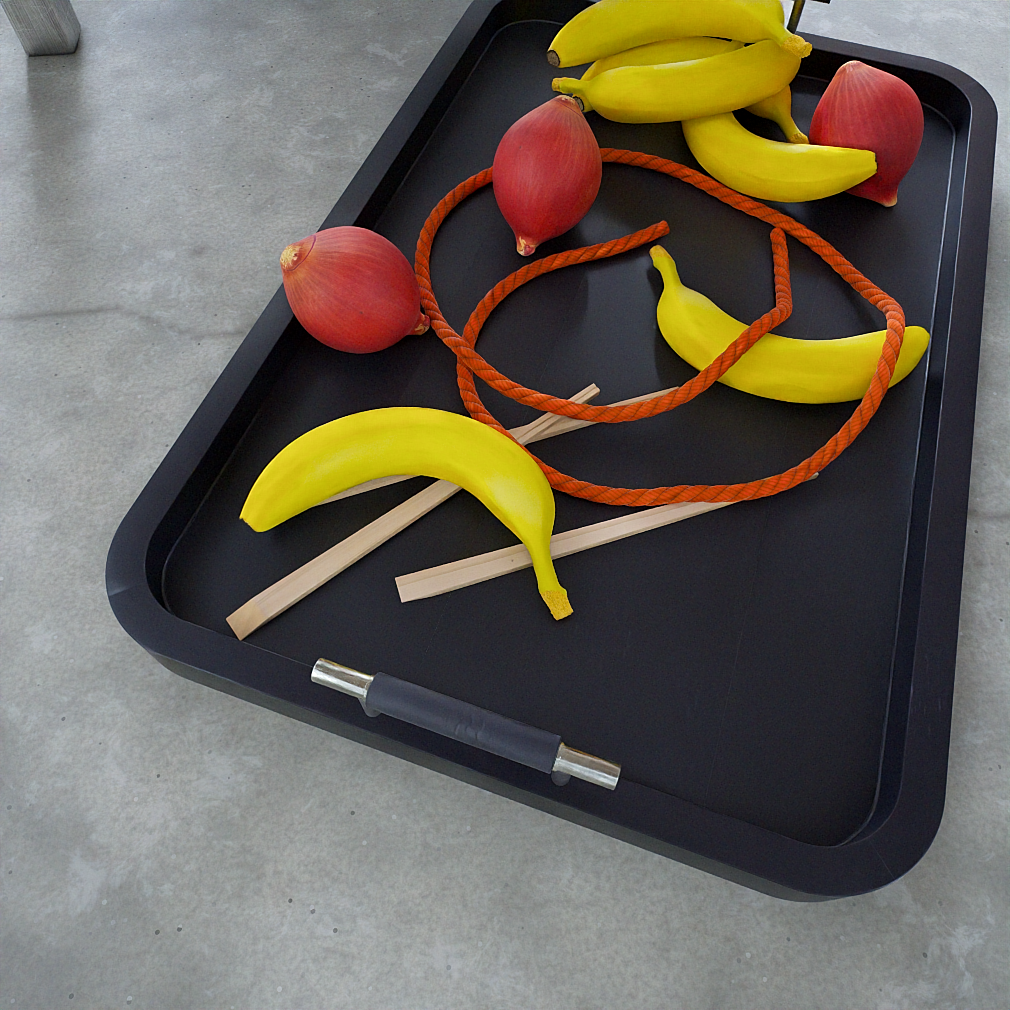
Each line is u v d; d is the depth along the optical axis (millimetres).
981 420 491
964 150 568
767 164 530
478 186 562
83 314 523
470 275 527
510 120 606
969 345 473
